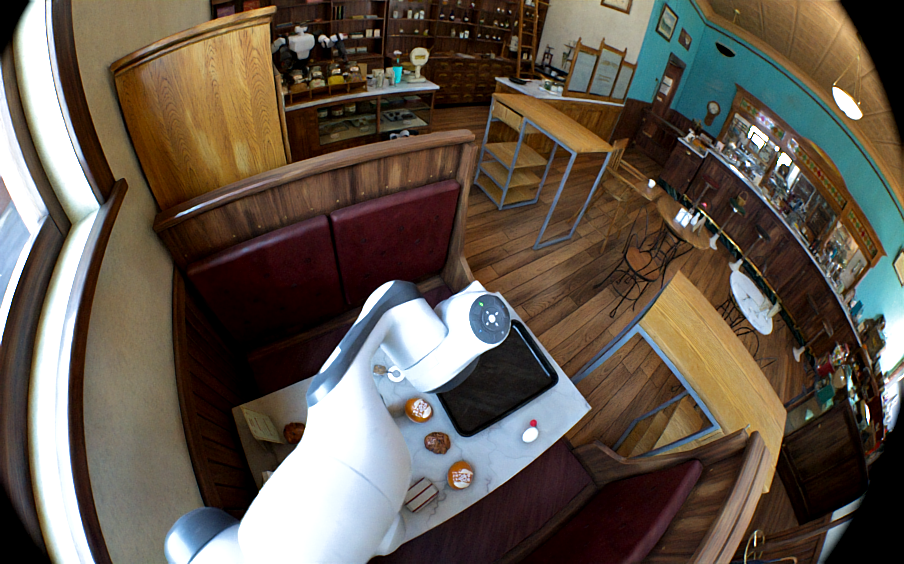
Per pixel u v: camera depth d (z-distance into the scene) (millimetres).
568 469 1012
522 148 2799
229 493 503
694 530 319
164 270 674
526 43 4645
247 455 702
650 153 4509
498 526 855
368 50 3549
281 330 1181
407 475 233
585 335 2028
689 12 2713
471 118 4390
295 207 904
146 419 346
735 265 2887
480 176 3222
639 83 3588
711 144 4221
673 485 506
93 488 126
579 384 1771
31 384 112
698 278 2645
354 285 1250
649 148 4492
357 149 903
